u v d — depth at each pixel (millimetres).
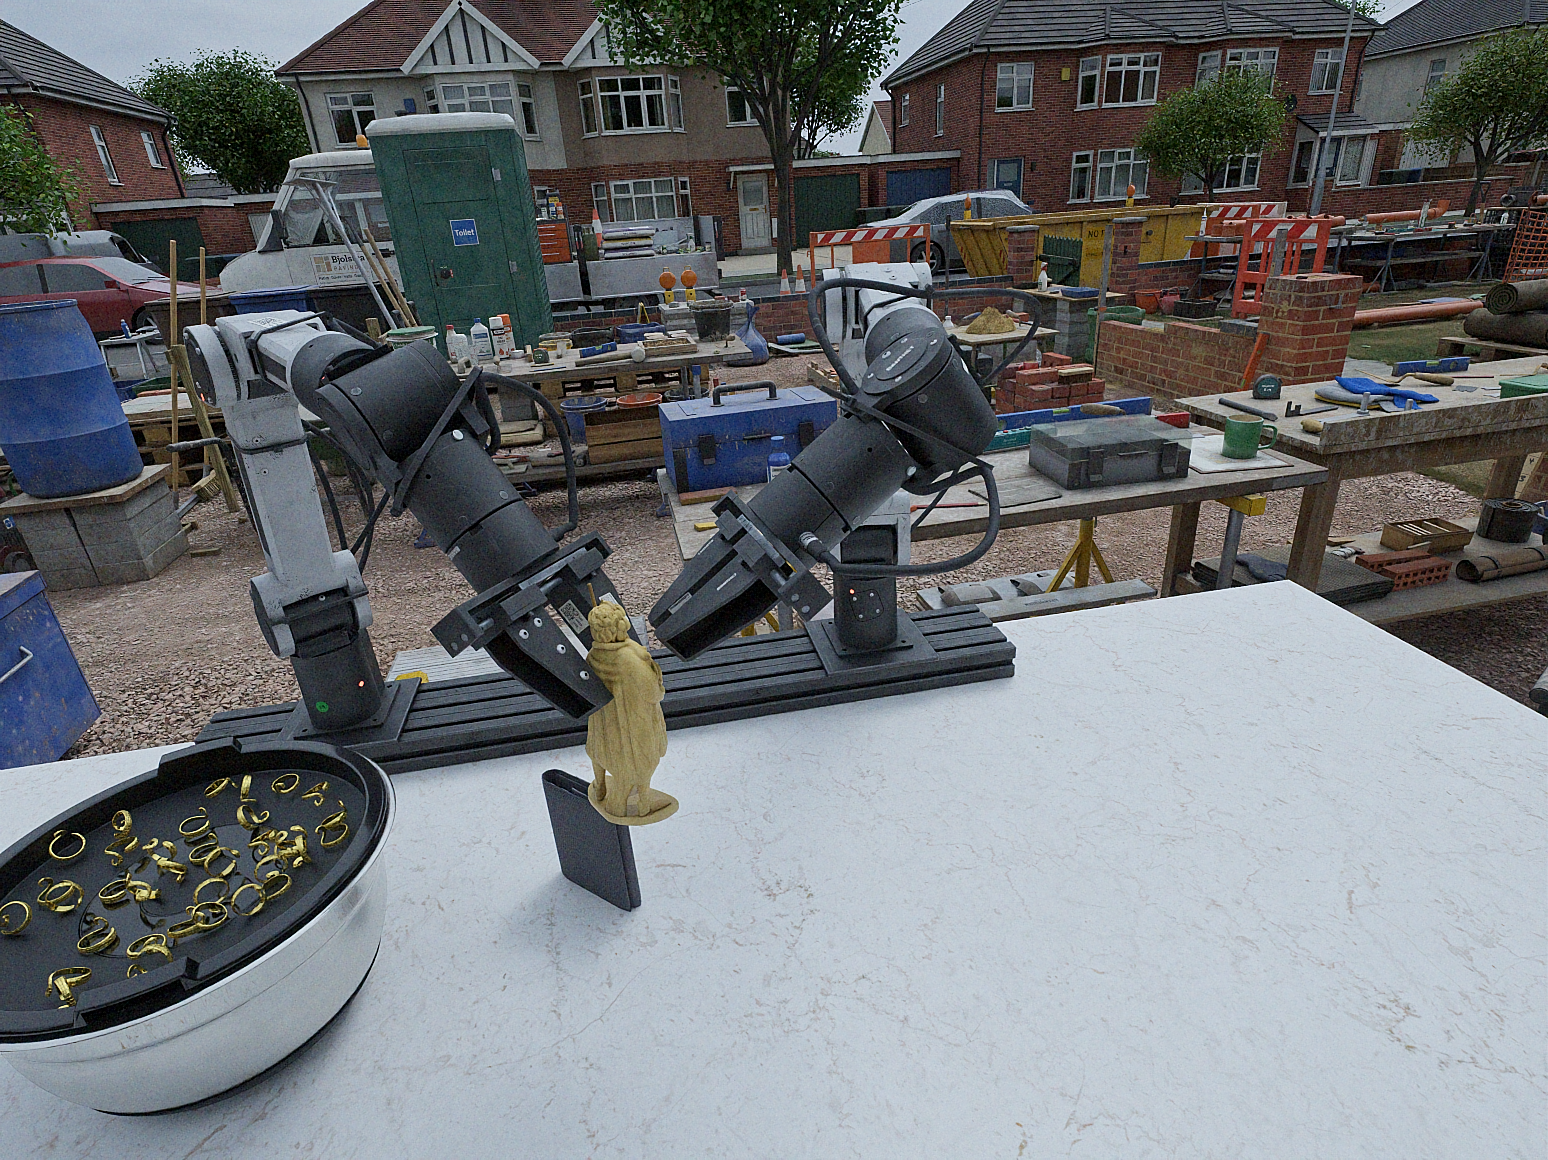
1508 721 838
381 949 665
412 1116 538
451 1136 525
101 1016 451
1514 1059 526
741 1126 519
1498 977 579
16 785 903
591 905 693
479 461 501
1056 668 984
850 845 738
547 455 4486
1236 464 2030
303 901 511
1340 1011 564
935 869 705
